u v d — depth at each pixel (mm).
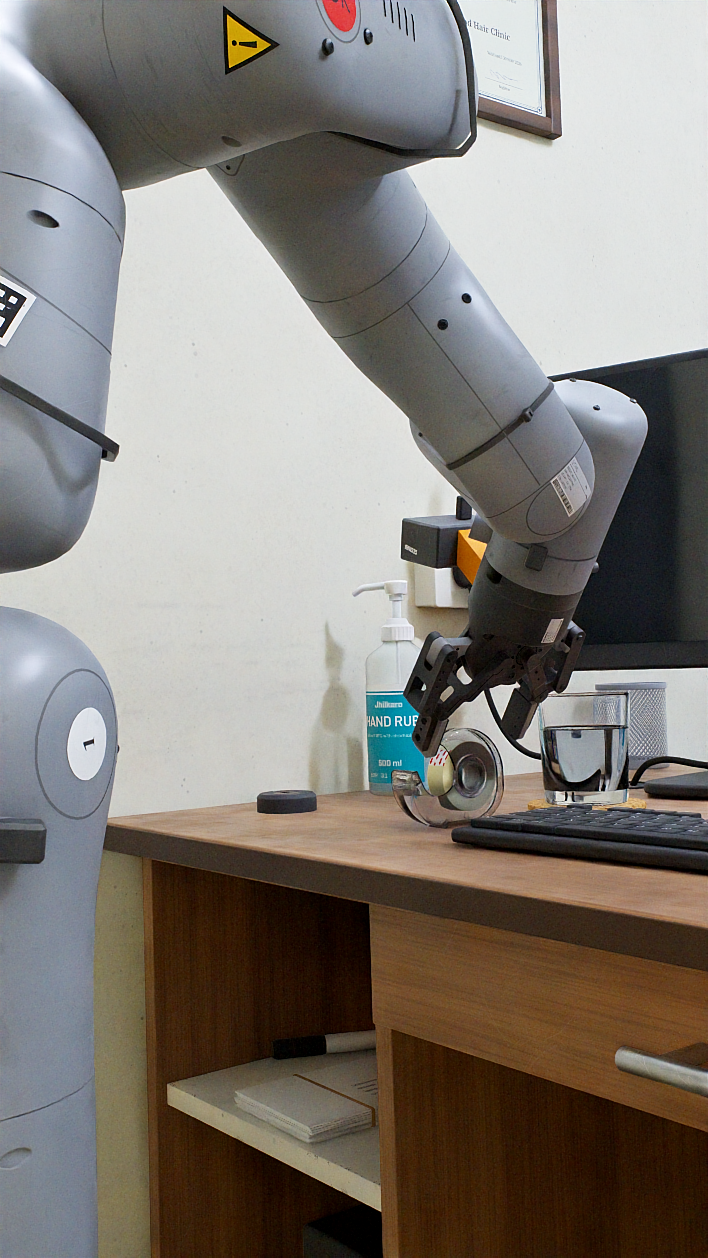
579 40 1606
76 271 453
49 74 518
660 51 1702
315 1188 1228
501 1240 926
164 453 1222
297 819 1093
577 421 826
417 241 682
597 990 704
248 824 1069
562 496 765
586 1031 711
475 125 588
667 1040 667
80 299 453
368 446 1374
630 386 1278
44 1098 406
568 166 1585
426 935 817
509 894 725
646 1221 1020
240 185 637
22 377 432
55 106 464
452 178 1465
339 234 656
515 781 1376
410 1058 883
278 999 1212
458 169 1472
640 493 1260
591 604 1280
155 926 1137
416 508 1411
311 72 490
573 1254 969
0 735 389
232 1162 1174
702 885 722
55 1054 410
